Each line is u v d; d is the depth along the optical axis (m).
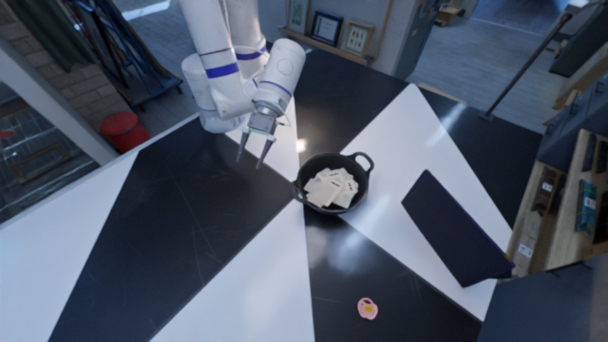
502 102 2.454
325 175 0.843
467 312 0.608
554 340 0.728
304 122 1.068
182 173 0.892
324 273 0.669
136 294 0.638
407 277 0.661
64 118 1.116
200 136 1.016
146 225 0.762
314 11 2.340
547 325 0.784
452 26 3.643
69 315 0.609
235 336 0.580
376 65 2.267
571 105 1.867
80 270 0.678
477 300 0.625
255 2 0.736
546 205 1.540
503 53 3.102
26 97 0.984
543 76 2.755
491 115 1.073
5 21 1.185
